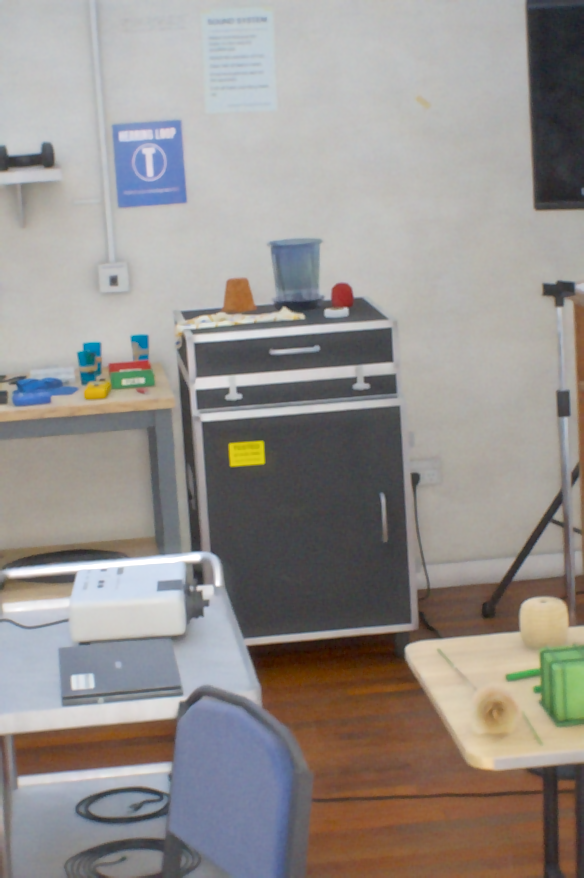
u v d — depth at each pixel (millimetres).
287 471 6015
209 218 6670
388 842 4884
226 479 6000
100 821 4674
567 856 4743
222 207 6669
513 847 4812
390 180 6711
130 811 4720
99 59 6551
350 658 6261
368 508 6059
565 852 4766
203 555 4933
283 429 5993
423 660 3621
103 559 6541
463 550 6942
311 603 6088
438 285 6785
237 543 6035
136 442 6765
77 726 4104
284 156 6662
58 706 4173
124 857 4455
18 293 6645
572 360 6874
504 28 6669
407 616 6125
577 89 6115
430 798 5135
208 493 6001
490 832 4905
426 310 6794
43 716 4093
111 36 6543
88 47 6541
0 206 6594
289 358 6037
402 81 6663
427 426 6859
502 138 6727
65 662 4357
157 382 6353
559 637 3631
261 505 6024
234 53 6591
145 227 6653
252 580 6058
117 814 4717
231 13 6569
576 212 6793
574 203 6182
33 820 4713
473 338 6826
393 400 6012
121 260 6663
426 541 6923
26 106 6551
